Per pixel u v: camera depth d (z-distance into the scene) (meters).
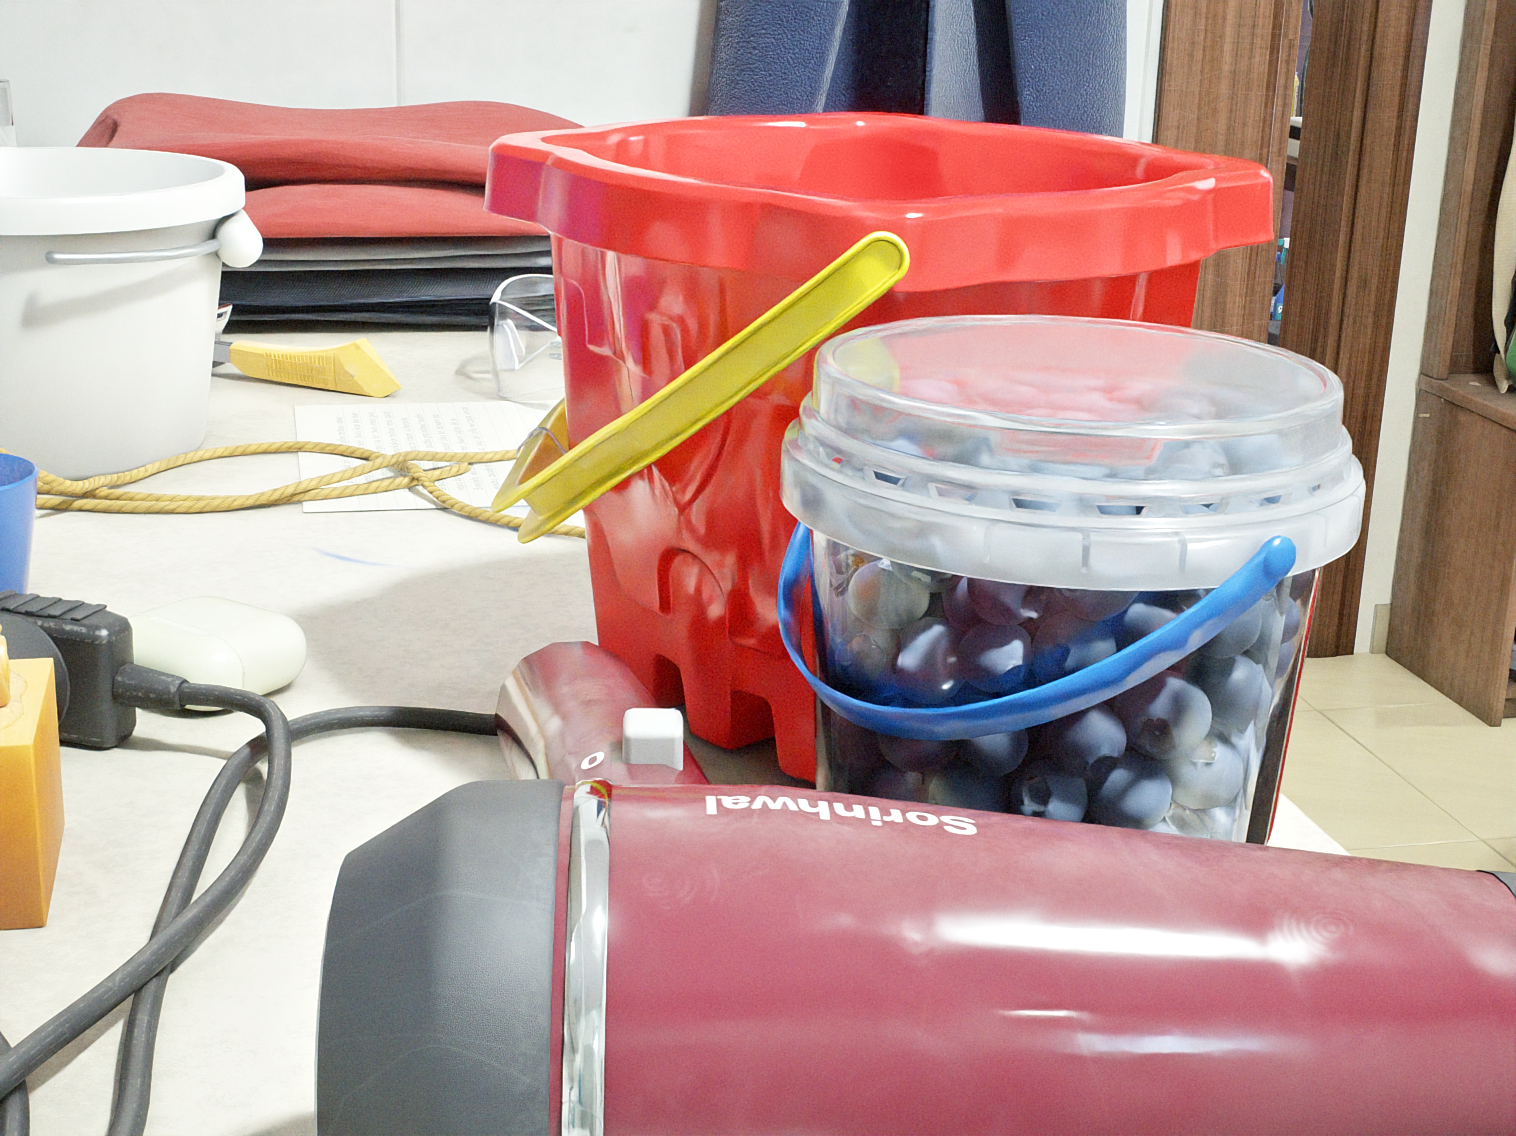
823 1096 0.321
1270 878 0.351
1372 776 2.925
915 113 1.328
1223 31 1.454
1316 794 2.860
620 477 0.526
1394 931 0.345
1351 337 3.221
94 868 0.509
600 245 0.526
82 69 1.317
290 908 0.493
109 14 1.311
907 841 0.345
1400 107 3.129
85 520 0.778
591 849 0.335
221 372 1.011
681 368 0.539
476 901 0.327
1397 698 3.215
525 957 0.322
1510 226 3.119
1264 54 1.465
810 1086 0.321
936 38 1.314
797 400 0.523
